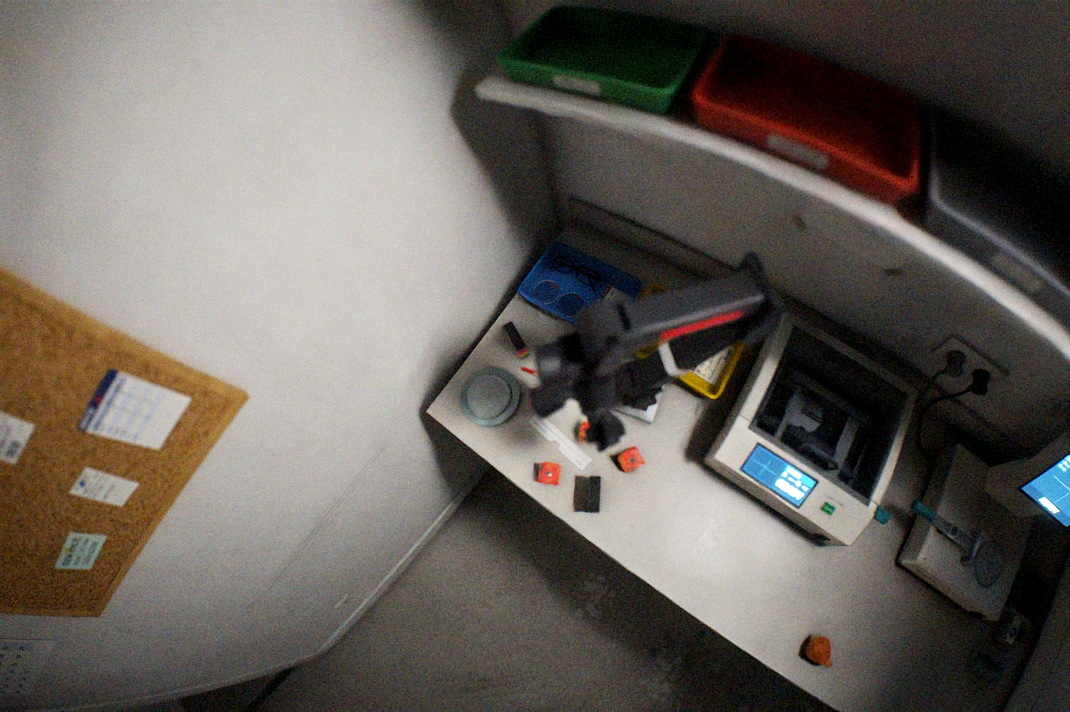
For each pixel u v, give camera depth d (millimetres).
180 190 427
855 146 284
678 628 1150
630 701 1081
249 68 410
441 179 730
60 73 270
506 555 1544
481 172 798
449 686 1357
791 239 578
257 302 582
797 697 801
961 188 207
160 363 490
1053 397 199
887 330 507
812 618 464
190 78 370
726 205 647
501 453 876
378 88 546
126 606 625
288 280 604
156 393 507
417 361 958
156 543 627
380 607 1625
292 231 569
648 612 1226
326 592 1260
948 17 147
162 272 456
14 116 256
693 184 672
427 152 674
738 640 514
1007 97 134
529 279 996
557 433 845
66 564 477
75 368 406
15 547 398
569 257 1007
